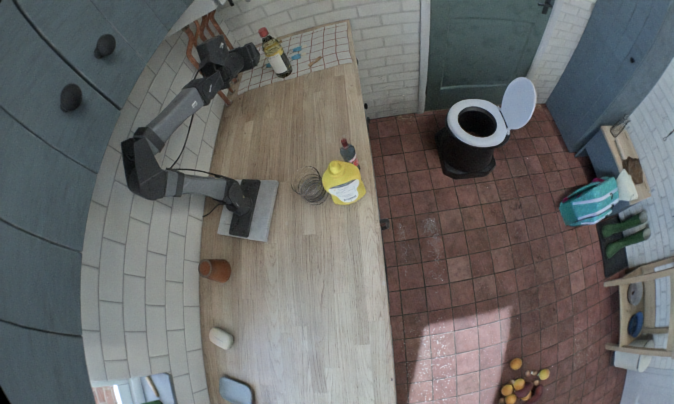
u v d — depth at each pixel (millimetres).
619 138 955
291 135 828
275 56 837
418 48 1252
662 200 640
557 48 1070
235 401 522
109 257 379
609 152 1004
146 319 443
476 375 1105
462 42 1189
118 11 175
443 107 1775
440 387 1128
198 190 506
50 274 101
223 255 717
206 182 528
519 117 1121
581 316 1029
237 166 830
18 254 61
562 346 1000
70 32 103
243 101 957
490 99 1664
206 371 581
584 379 812
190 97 427
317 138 800
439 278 1389
